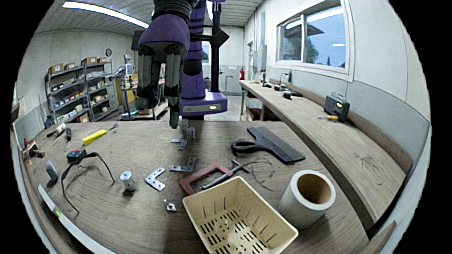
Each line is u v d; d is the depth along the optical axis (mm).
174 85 148
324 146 432
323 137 499
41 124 804
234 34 4525
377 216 102
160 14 117
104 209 180
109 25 2146
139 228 171
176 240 167
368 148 387
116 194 228
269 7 1826
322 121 681
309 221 160
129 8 1727
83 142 397
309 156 382
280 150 398
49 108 1052
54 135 406
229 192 214
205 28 4377
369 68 418
